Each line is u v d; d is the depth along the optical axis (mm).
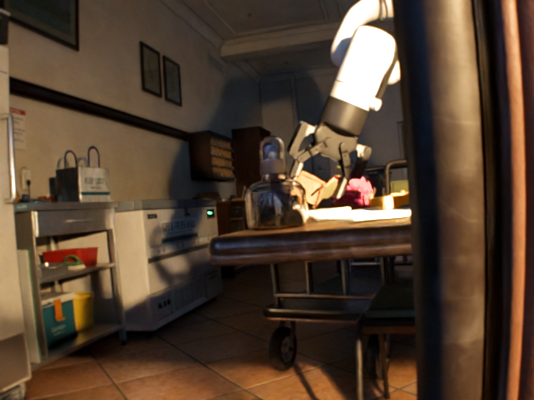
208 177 5439
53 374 2264
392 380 1899
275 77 8874
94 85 3679
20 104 2836
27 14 2894
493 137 105
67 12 3330
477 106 100
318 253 502
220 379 2100
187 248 3489
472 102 99
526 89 96
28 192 2869
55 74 3197
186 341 2795
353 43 779
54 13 3177
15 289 1793
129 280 2902
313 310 2062
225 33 6498
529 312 107
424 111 102
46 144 3071
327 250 500
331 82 8664
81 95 3499
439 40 96
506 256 105
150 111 4612
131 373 2249
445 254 107
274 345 2086
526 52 94
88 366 2385
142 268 2878
